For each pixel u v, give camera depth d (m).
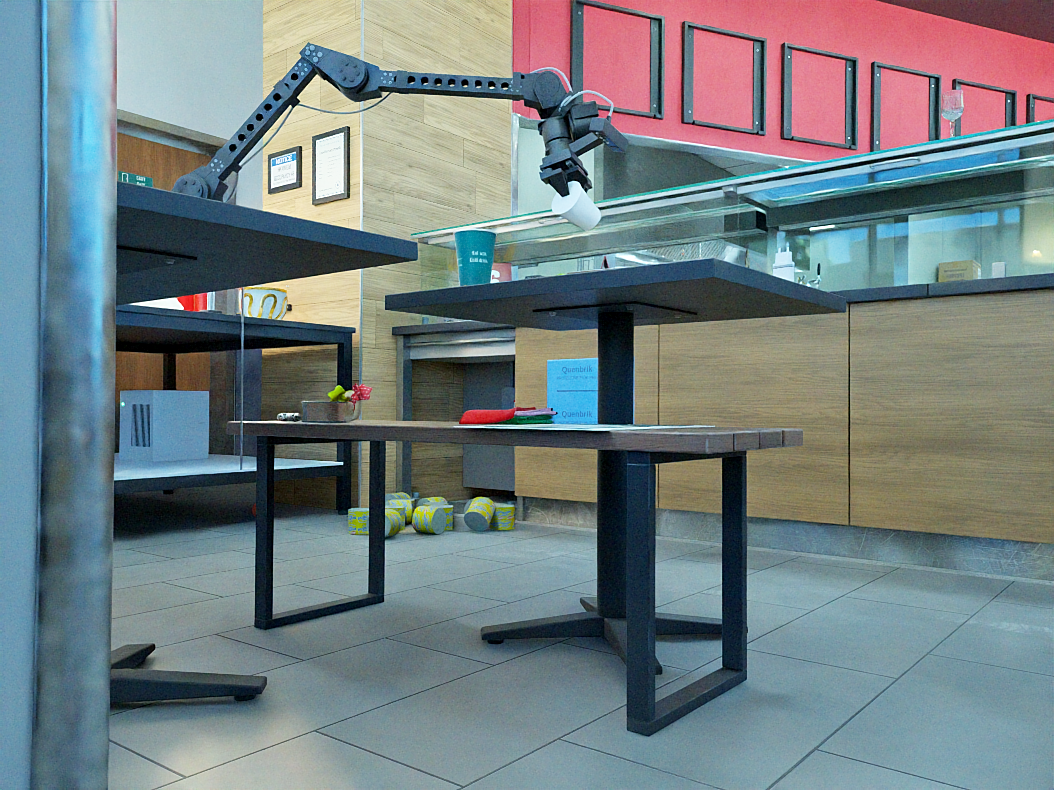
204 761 1.174
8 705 0.342
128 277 1.630
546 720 1.325
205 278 1.648
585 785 1.101
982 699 1.443
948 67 6.196
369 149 3.965
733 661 1.524
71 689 0.356
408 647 1.722
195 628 1.869
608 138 1.663
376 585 2.110
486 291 1.618
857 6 5.857
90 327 0.363
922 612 2.049
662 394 3.179
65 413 0.354
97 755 0.367
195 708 1.378
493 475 4.306
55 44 0.354
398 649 1.708
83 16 0.361
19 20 0.347
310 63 1.709
